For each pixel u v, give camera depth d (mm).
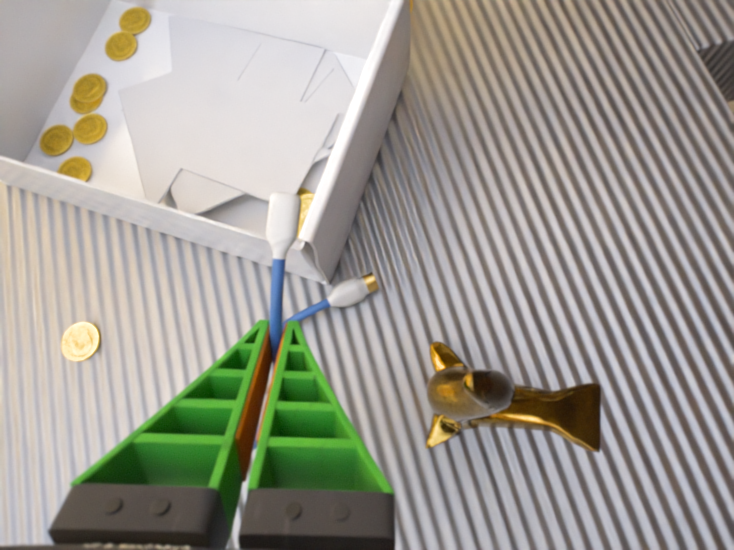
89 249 298
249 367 173
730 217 278
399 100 314
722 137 292
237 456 152
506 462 249
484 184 293
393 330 272
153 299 286
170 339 279
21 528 255
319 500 130
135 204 245
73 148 317
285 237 181
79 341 280
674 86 304
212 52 324
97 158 313
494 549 238
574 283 273
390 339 270
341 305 271
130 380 273
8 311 290
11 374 279
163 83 316
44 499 258
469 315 271
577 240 280
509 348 265
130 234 299
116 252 296
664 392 253
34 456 265
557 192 289
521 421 246
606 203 285
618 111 301
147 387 272
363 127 247
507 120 305
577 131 299
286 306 280
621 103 303
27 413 272
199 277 288
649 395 253
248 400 161
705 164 288
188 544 126
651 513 238
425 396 260
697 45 312
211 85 313
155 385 272
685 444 246
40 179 264
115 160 312
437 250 283
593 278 273
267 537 124
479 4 332
